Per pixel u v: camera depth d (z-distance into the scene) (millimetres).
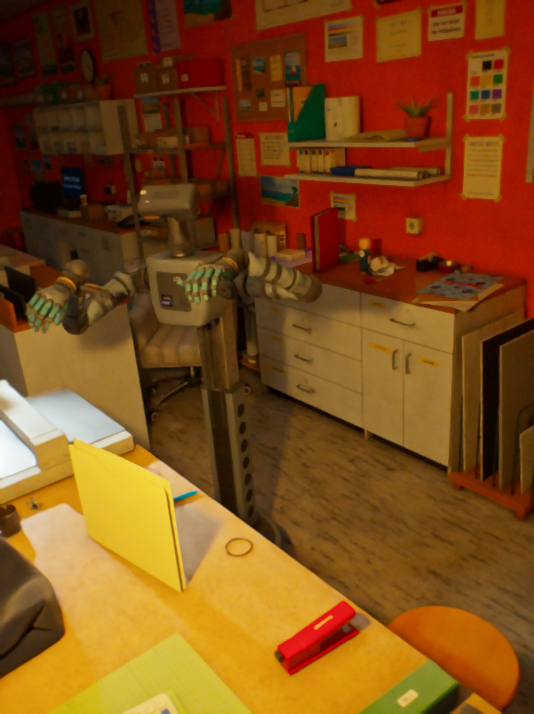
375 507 2963
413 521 2846
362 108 3621
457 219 3343
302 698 968
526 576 2479
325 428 3705
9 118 8103
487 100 3021
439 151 3309
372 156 3666
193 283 1450
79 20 5900
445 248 3455
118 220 5581
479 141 3115
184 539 1346
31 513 1476
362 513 2927
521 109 2907
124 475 1219
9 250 4513
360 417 3494
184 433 3772
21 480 1524
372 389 3353
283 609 1141
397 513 2909
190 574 1244
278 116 4173
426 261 3348
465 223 3312
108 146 5482
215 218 5109
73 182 6579
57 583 1247
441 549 2660
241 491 2410
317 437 3613
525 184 2996
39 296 1631
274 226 4343
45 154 7512
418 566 2575
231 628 1108
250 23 4138
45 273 3891
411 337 3032
